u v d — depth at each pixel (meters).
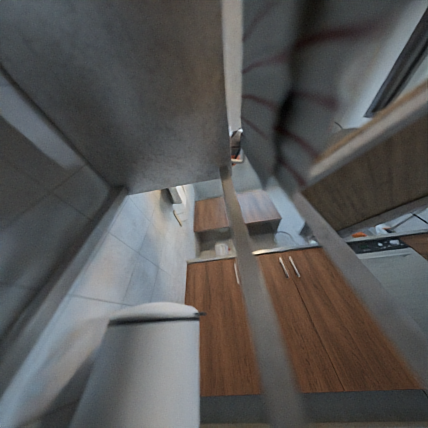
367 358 0.707
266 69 0.191
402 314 0.148
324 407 0.667
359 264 0.187
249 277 0.214
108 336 0.300
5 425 0.218
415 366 0.131
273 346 0.158
